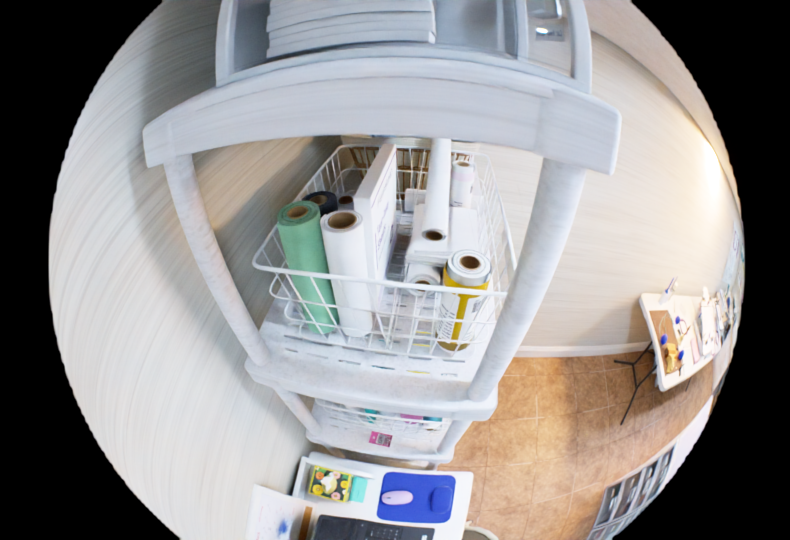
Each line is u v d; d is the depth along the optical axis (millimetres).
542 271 243
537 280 250
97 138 107
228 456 422
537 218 221
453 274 389
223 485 361
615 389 1591
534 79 135
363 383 458
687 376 765
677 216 984
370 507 697
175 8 91
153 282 290
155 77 181
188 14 147
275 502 513
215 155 398
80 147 64
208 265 317
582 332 1722
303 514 593
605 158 151
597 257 1321
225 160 430
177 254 343
